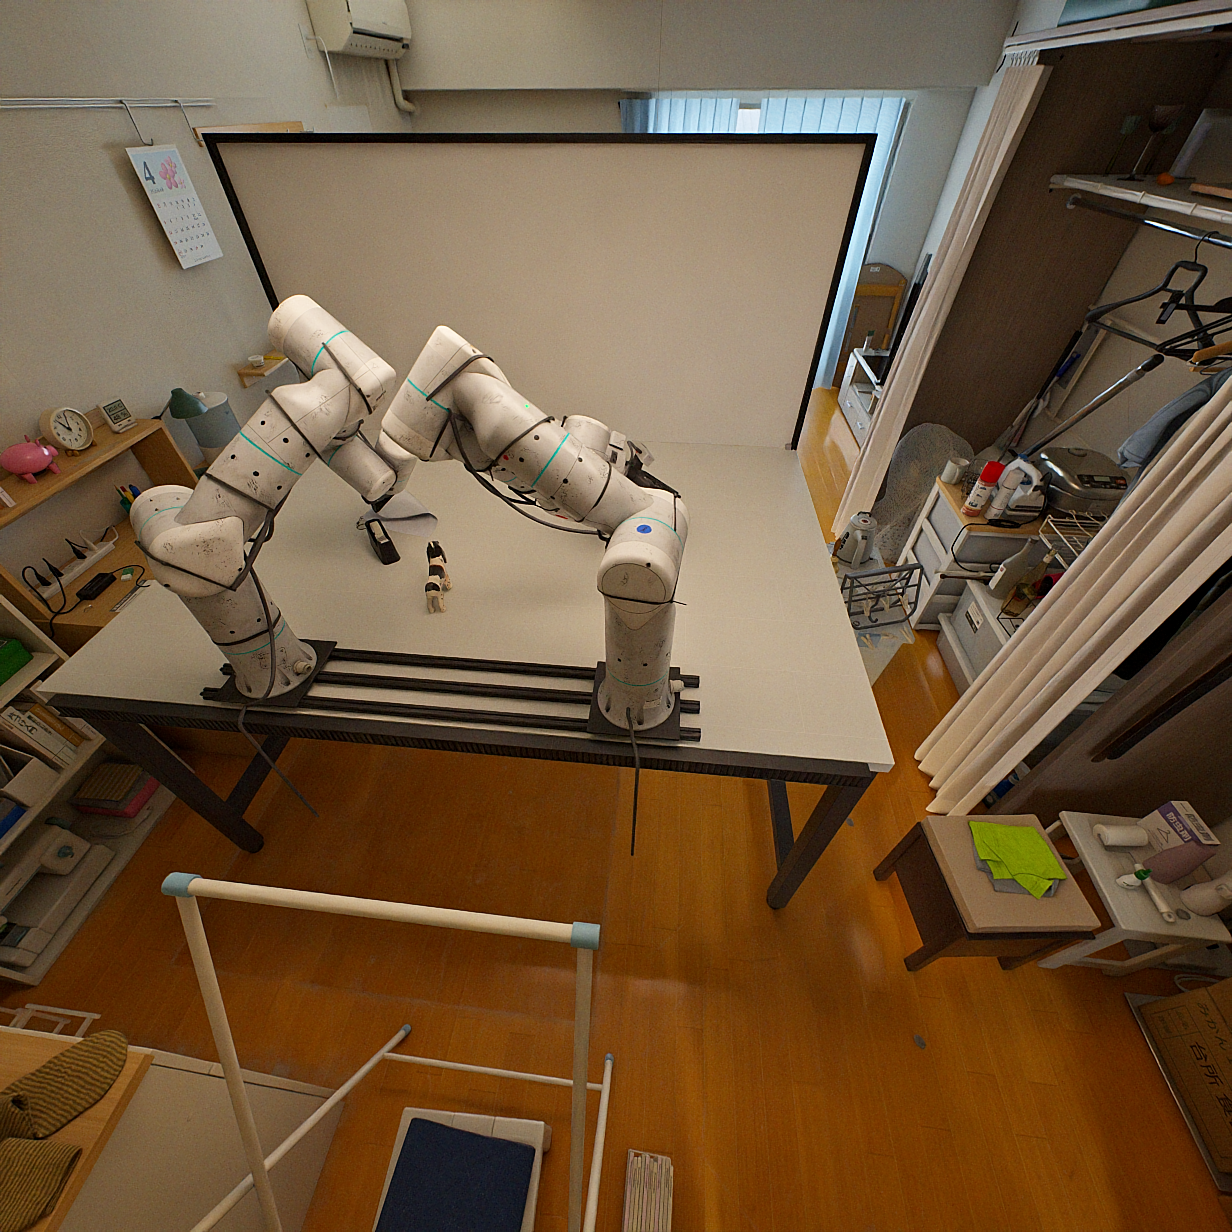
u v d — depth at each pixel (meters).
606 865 1.758
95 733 1.655
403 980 1.531
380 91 3.411
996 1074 1.379
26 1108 0.697
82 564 1.732
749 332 1.682
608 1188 1.238
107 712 1.124
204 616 0.957
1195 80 1.817
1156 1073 1.380
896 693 2.261
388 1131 1.307
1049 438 2.000
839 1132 1.303
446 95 3.693
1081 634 1.304
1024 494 2.037
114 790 1.847
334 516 1.625
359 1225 1.198
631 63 3.359
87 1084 0.732
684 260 1.565
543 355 1.795
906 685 2.291
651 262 1.577
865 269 4.102
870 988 1.513
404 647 1.236
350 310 1.756
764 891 1.699
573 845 1.806
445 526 1.585
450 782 1.974
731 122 3.518
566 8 3.228
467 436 0.856
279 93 2.580
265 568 1.446
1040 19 2.811
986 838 1.389
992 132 1.881
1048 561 1.856
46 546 1.742
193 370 2.228
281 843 1.814
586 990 0.642
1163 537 1.104
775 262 1.546
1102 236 2.129
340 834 1.836
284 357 2.581
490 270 1.634
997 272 2.248
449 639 1.254
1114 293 2.202
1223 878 1.232
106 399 1.893
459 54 3.417
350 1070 1.389
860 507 2.854
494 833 1.836
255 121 2.450
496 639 1.253
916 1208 1.214
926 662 2.384
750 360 1.740
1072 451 2.092
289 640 1.099
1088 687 1.284
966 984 1.519
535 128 3.761
